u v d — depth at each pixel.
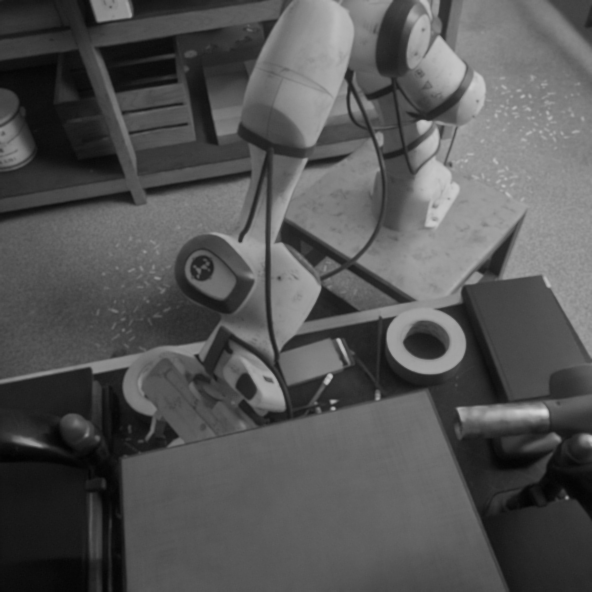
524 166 2.082
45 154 2.036
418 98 1.046
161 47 2.063
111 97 1.742
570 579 0.656
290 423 0.593
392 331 0.963
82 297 1.829
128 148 1.881
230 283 0.718
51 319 1.784
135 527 0.540
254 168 0.827
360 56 0.796
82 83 2.111
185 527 0.537
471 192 1.409
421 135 1.176
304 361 0.973
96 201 2.086
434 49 0.972
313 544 0.523
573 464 0.648
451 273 1.265
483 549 0.513
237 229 0.856
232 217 2.004
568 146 2.134
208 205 2.045
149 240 1.959
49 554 0.695
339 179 1.459
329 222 1.373
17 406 0.809
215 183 2.110
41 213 2.063
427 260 1.290
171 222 2.004
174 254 1.917
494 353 0.935
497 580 0.498
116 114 1.774
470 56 2.506
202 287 0.724
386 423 0.588
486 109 2.286
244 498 0.550
